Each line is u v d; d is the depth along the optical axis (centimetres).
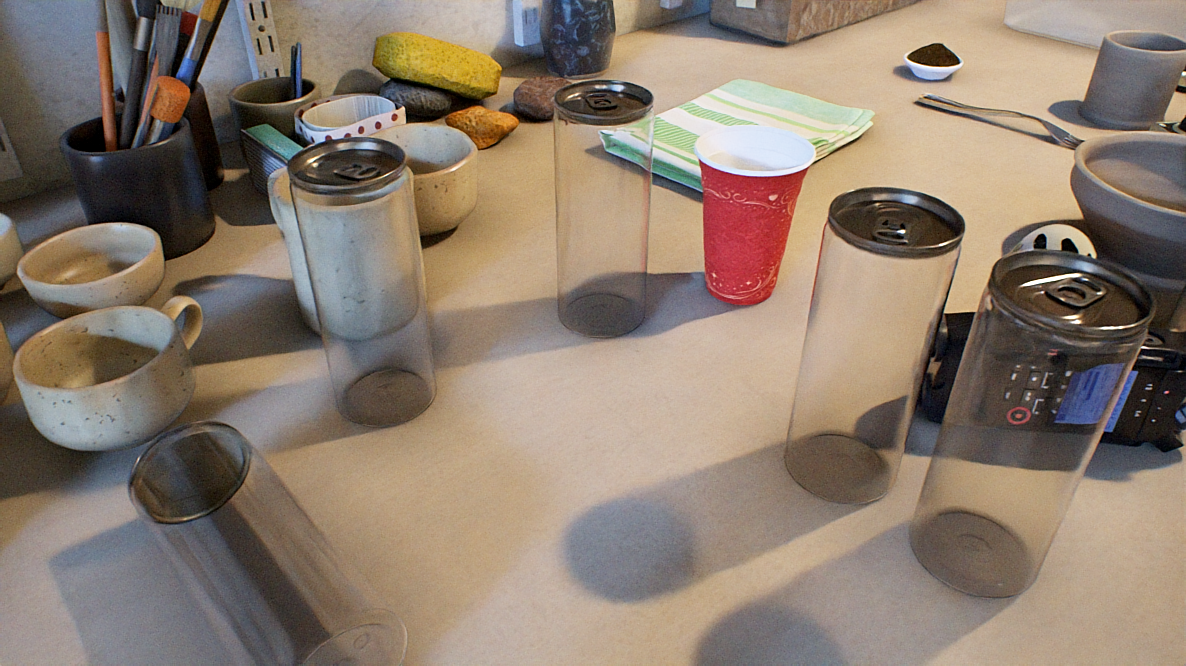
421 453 49.9
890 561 43.5
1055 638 39.8
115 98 72.6
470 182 68.2
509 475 48.5
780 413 52.7
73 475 48.6
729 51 108.9
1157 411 47.9
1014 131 87.9
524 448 50.2
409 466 49.1
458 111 92.8
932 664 38.8
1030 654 39.2
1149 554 43.8
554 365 56.6
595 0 95.7
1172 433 49.0
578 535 44.9
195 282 65.0
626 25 115.2
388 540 44.7
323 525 45.5
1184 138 67.9
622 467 48.9
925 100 93.0
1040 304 34.8
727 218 58.1
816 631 40.2
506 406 53.3
